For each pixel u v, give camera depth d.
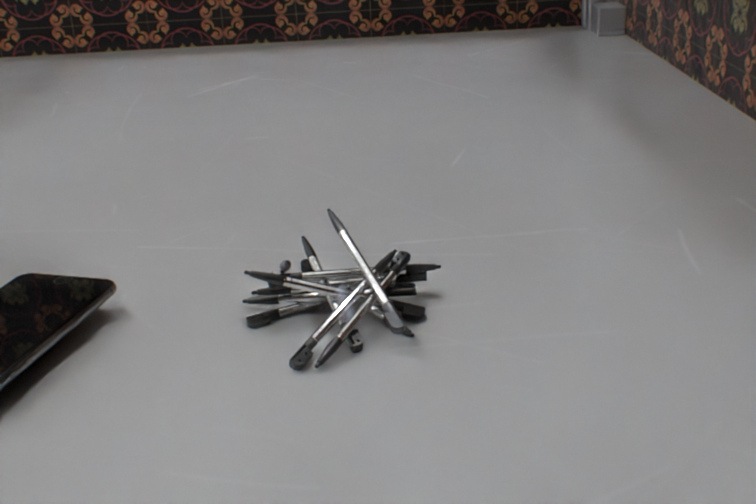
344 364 0.496
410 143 0.847
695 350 0.493
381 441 0.432
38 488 0.411
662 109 0.911
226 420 0.453
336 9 1.290
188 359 0.509
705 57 0.973
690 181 0.725
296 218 0.692
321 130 0.898
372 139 0.864
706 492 0.389
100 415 0.462
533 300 0.554
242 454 0.427
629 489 0.393
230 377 0.490
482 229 0.656
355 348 0.505
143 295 0.584
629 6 1.221
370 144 0.850
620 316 0.531
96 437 0.445
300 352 0.497
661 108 0.914
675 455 0.412
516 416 0.445
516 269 0.594
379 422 0.446
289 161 0.815
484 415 0.447
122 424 0.454
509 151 0.813
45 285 0.558
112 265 0.628
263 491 0.402
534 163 0.781
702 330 0.512
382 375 0.485
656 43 1.124
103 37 1.289
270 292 0.547
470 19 1.303
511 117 0.909
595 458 0.413
